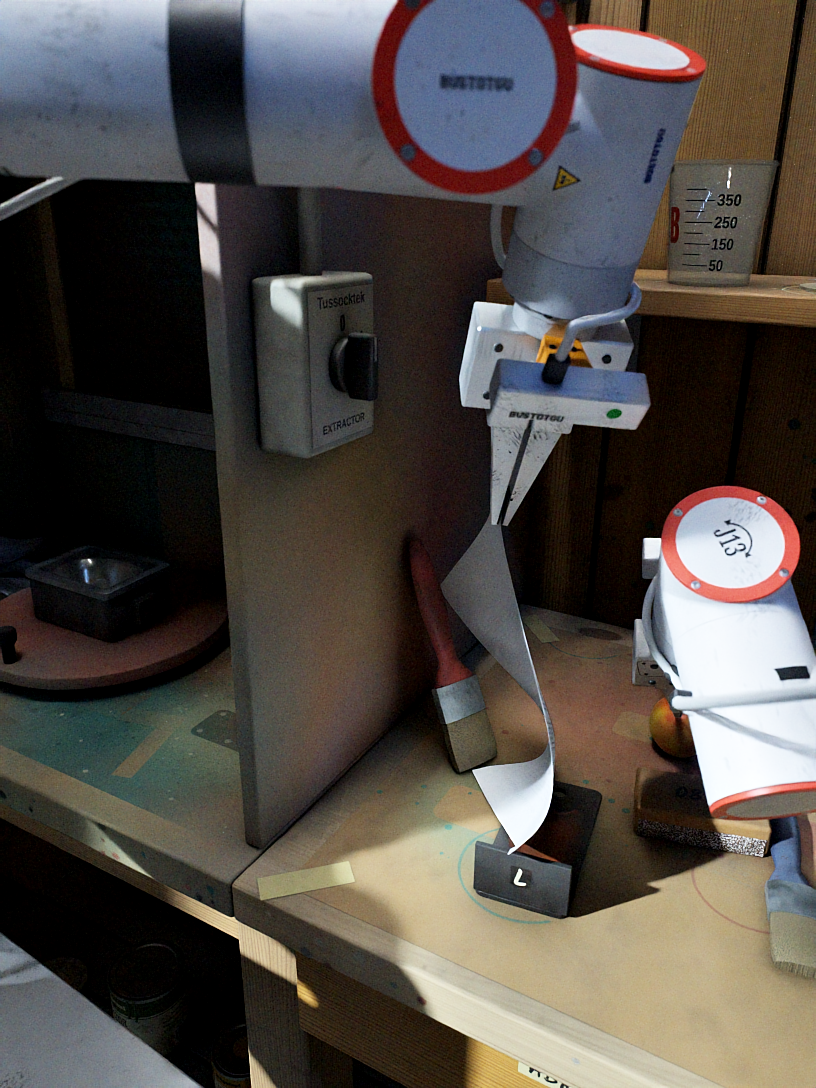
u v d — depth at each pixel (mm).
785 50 846
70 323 1219
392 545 819
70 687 913
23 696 936
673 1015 575
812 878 694
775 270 912
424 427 831
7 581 1178
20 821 923
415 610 889
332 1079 842
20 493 1355
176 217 1066
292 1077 810
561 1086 610
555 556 1148
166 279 1105
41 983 615
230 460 595
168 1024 1201
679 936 637
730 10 858
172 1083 547
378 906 662
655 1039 558
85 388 1246
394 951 623
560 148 438
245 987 801
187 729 881
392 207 709
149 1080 548
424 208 754
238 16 314
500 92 325
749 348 957
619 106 426
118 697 936
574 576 1143
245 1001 809
